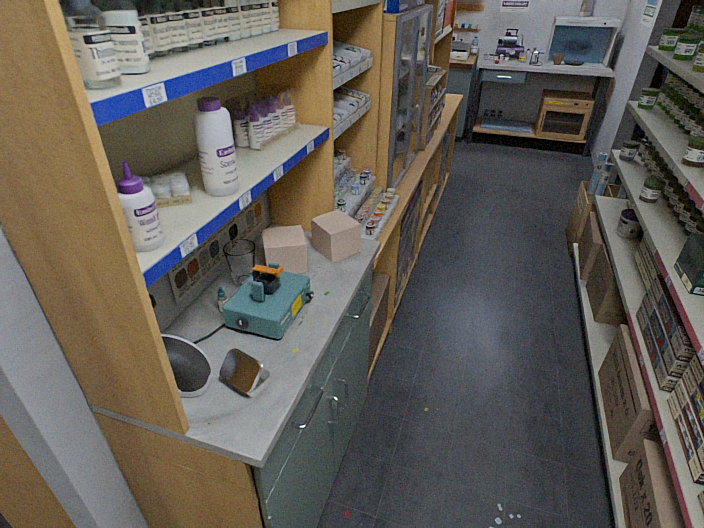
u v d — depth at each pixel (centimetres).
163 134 101.5
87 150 56.3
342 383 146.3
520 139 528.9
